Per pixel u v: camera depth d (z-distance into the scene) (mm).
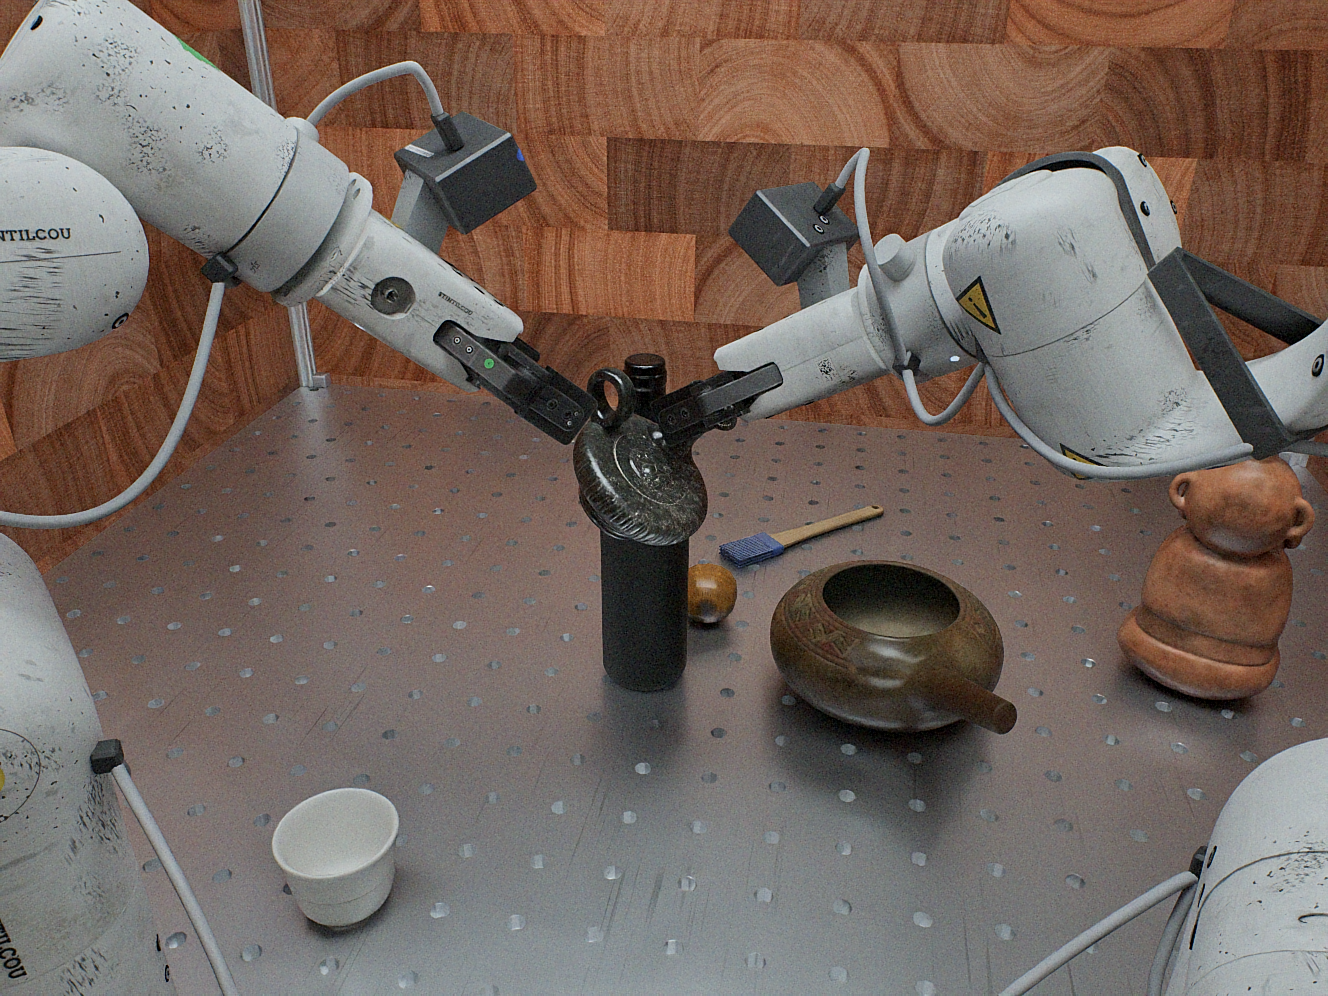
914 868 710
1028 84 1165
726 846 726
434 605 991
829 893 690
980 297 445
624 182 1295
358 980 629
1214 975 301
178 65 438
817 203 603
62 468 1047
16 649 412
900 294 548
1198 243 1207
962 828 743
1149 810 761
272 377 1415
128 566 1050
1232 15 1101
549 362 1422
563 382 579
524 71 1257
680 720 845
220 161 450
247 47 1285
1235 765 804
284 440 1325
